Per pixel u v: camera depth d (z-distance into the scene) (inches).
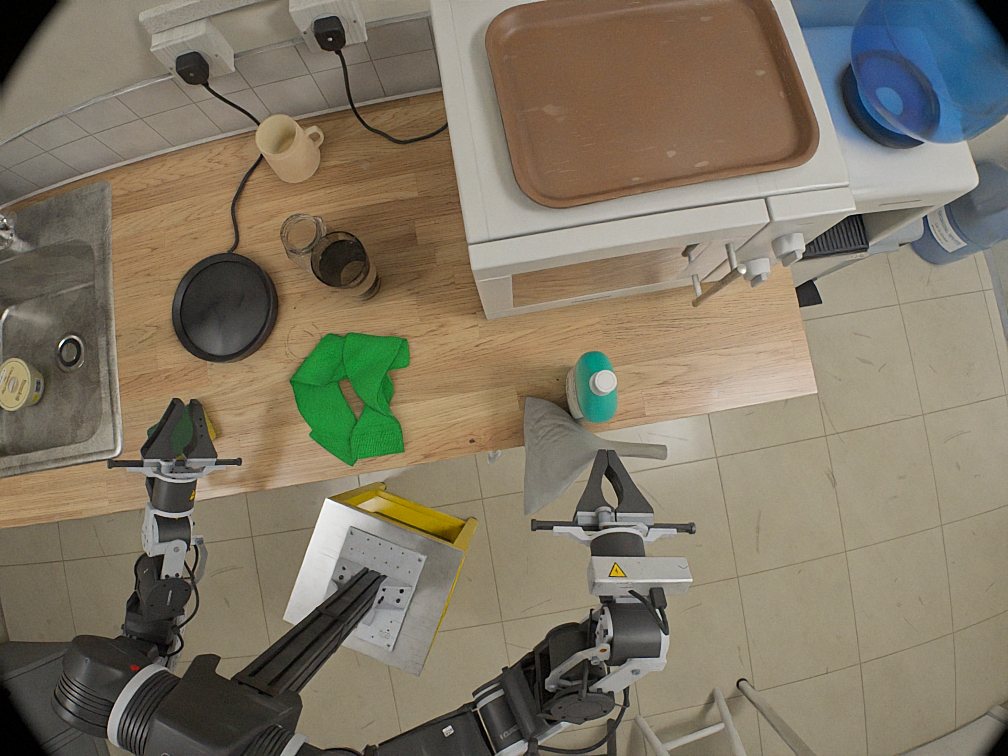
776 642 64.95
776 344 32.45
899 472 66.78
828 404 67.73
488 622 65.60
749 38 22.96
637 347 32.51
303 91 31.63
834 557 65.87
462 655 65.24
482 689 22.80
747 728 63.92
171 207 33.69
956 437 67.11
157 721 18.30
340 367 32.04
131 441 32.25
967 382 67.80
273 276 33.15
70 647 20.07
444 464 67.48
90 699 19.27
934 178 30.59
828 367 68.19
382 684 64.95
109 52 24.45
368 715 64.57
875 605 65.18
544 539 66.50
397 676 65.04
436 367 32.51
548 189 22.30
